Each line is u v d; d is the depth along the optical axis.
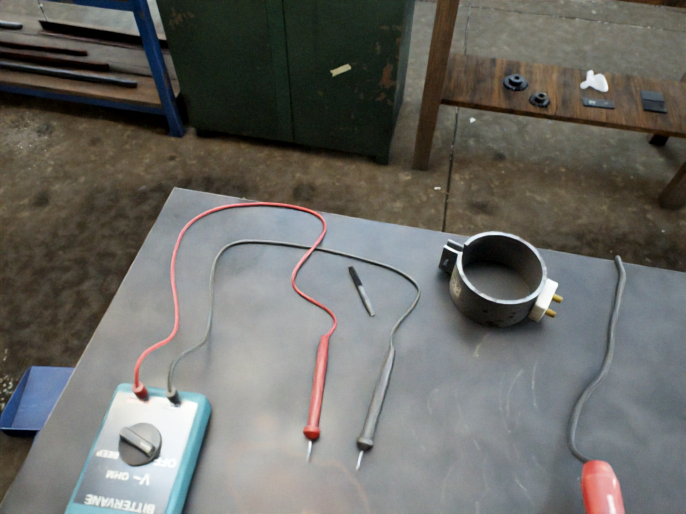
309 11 1.523
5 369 1.481
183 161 1.973
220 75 1.769
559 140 2.063
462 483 0.501
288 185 1.907
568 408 0.545
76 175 1.925
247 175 1.934
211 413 0.538
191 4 1.584
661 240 1.776
